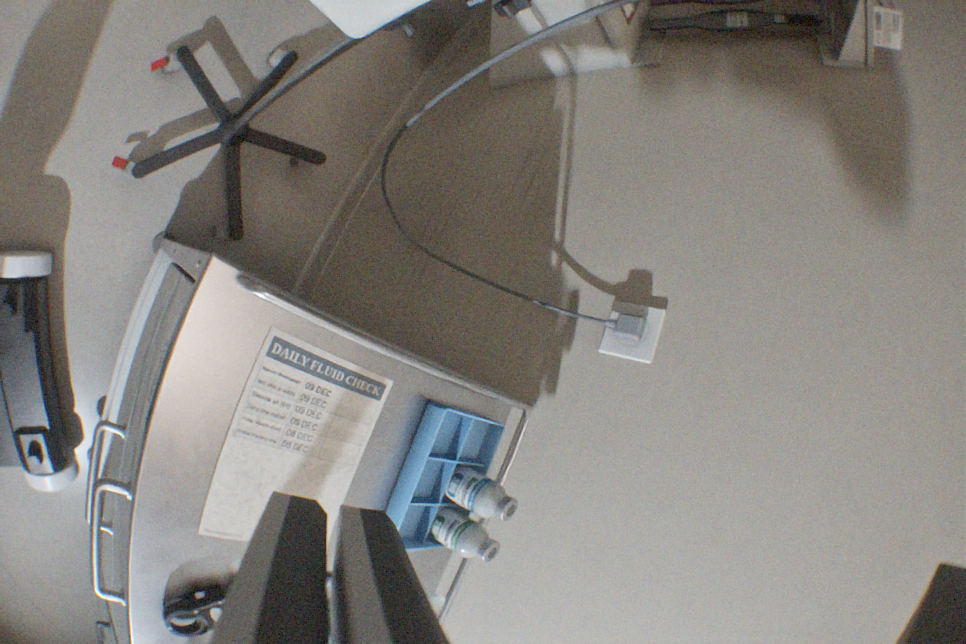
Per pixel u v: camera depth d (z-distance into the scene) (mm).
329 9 222
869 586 243
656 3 771
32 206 449
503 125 969
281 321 297
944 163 354
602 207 696
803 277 461
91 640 390
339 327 301
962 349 280
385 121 1319
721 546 380
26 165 404
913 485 268
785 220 504
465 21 1497
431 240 909
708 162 616
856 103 485
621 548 443
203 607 209
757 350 463
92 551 162
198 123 812
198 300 237
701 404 476
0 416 314
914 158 394
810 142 520
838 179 472
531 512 528
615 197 690
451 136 1078
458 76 1260
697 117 666
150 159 651
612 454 510
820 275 447
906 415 310
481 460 520
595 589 431
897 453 300
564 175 778
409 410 425
